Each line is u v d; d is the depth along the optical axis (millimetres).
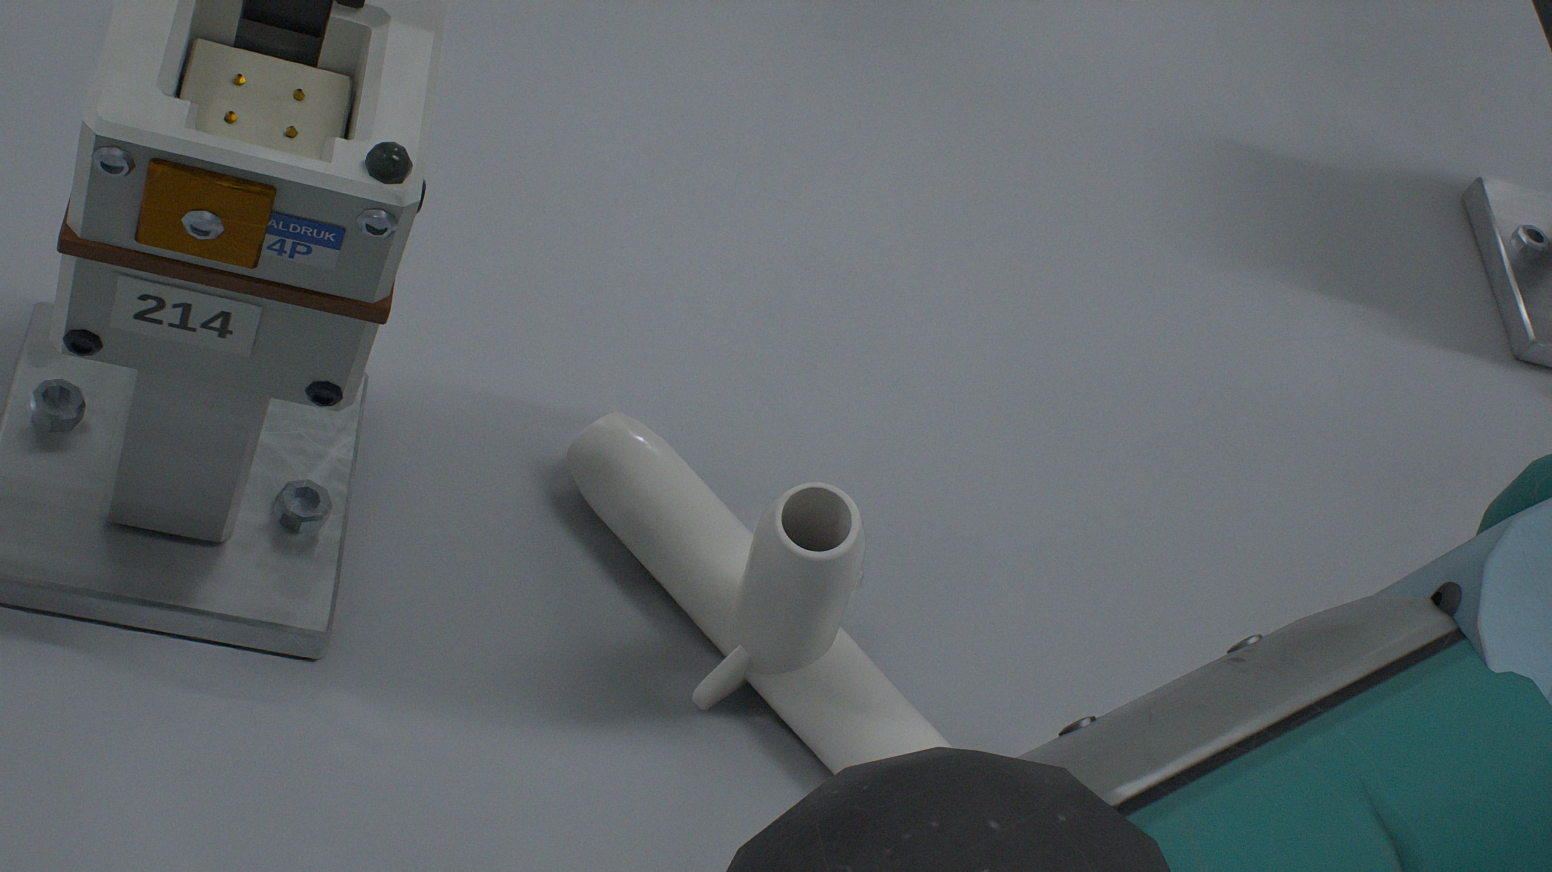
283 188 195
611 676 273
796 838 97
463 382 295
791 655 264
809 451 310
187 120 193
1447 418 366
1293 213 389
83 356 213
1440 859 102
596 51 350
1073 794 97
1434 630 110
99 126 189
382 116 202
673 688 275
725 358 316
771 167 347
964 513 313
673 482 279
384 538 274
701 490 280
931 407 324
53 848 233
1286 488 341
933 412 324
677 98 350
